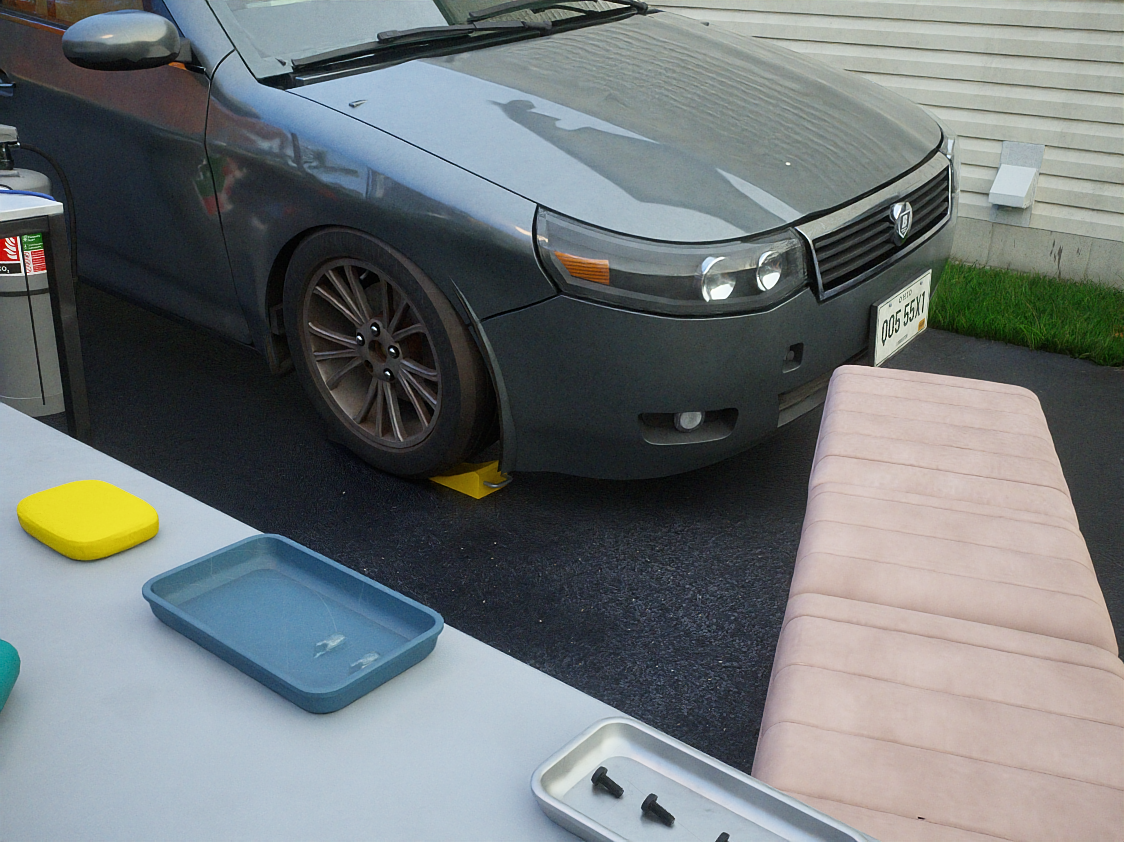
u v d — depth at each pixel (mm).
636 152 2334
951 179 2807
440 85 2522
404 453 2548
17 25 2968
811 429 3029
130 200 2897
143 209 2875
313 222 2428
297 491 2534
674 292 2158
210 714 594
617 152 2326
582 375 2211
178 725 584
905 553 1282
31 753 558
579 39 2889
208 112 2548
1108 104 4367
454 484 2574
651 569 2265
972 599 1210
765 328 2223
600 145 2342
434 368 2481
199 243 2777
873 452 1573
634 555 2317
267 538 738
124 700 602
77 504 768
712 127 2480
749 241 2194
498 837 518
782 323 2246
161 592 683
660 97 2577
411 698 614
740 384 2255
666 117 2486
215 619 673
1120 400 3361
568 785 546
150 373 3222
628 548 2345
